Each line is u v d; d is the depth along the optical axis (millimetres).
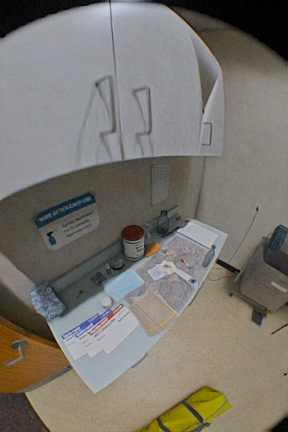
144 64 121
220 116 449
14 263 424
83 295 617
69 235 568
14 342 319
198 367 794
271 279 810
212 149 515
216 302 1315
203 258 748
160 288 623
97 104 139
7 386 313
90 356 387
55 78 77
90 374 327
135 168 662
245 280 1128
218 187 1303
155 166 754
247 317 1053
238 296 1302
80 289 645
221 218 1455
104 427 366
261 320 951
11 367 329
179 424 279
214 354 855
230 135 877
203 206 1580
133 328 480
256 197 997
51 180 413
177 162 904
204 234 931
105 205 643
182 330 1137
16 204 357
